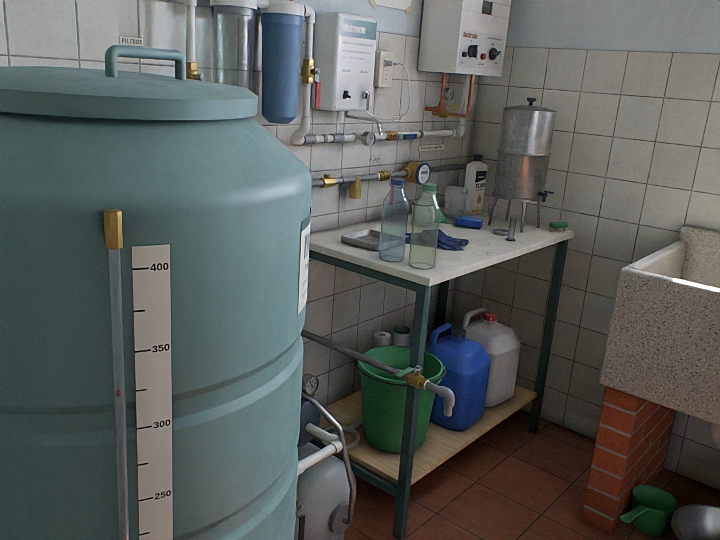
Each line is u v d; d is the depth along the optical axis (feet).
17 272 2.845
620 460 6.833
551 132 7.735
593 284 8.556
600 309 8.554
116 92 3.058
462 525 7.035
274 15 5.732
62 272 2.870
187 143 3.214
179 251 3.045
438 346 7.739
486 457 8.318
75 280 2.893
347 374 8.396
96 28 4.957
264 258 3.430
